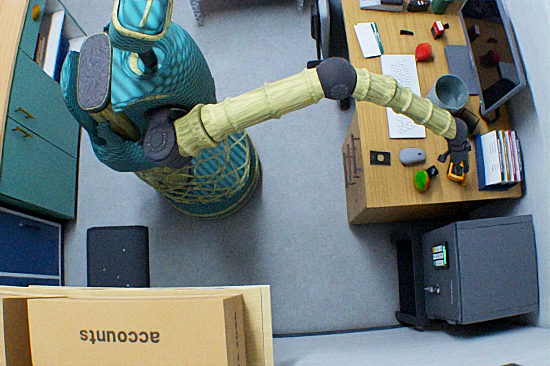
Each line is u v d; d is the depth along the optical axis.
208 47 2.645
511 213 1.762
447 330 1.844
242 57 2.618
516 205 1.712
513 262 1.465
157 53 1.224
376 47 1.777
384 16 1.823
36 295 0.786
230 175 2.243
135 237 2.421
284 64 2.595
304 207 2.416
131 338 0.603
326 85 1.110
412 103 1.197
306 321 2.290
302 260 2.358
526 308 1.425
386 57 1.766
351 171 2.121
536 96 1.470
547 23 1.299
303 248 2.371
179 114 1.285
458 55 1.754
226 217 2.425
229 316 0.654
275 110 1.161
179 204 2.260
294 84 1.134
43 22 2.269
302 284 2.332
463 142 1.367
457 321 1.486
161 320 0.607
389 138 1.708
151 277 2.376
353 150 1.786
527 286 1.442
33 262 2.030
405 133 1.692
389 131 1.703
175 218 2.437
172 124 1.242
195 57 1.229
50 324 0.611
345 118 2.508
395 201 1.656
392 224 2.372
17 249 1.889
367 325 2.268
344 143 2.302
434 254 1.702
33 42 1.908
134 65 1.208
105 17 2.744
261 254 2.375
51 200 2.111
